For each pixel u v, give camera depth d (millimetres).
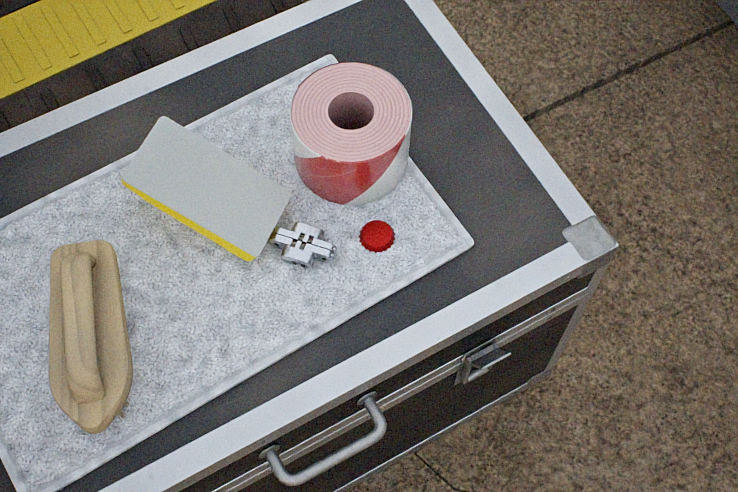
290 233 802
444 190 845
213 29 1192
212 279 800
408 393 862
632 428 1103
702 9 1373
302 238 800
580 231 826
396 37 918
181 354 771
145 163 776
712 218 1224
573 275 825
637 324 1159
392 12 931
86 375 690
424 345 780
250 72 898
